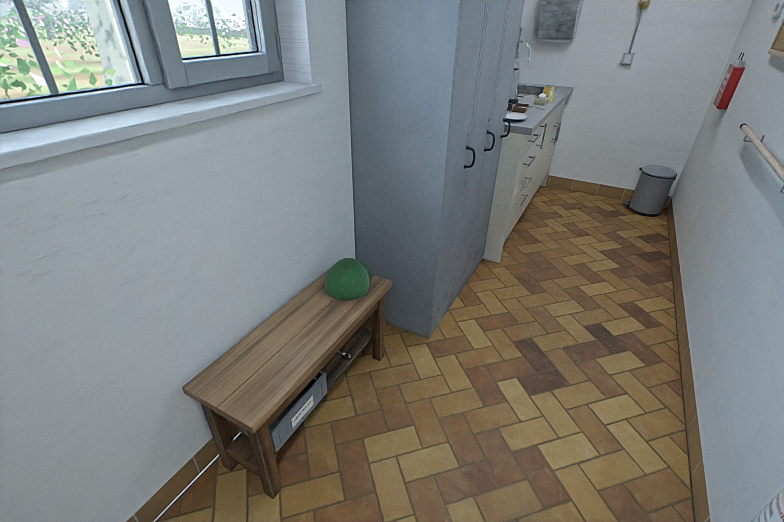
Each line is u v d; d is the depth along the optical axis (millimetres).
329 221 1794
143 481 1266
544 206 3564
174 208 1108
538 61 3524
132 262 1044
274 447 1388
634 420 1714
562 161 3810
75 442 1039
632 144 3476
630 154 3518
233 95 1250
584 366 1968
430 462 1540
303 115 1463
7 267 817
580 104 3523
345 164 1786
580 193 3830
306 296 1669
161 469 1318
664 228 3241
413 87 1521
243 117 1231
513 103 2797
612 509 1407
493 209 2589
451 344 2082
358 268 1673
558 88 3381
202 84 1219
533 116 2499
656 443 1625
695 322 1956
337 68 1562
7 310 836
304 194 1589
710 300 1847
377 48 1518
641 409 1762
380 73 1558
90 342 1004
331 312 1585
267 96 1261
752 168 1824
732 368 1436
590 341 2120
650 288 2533
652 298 2445
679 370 1957
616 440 1634
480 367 1952
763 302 1358
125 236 1010
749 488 1125
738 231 1763
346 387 1836
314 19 1385
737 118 2283
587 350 2061
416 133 1603
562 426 1683
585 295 2459
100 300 998
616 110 3418
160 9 1038
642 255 2874
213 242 1257
